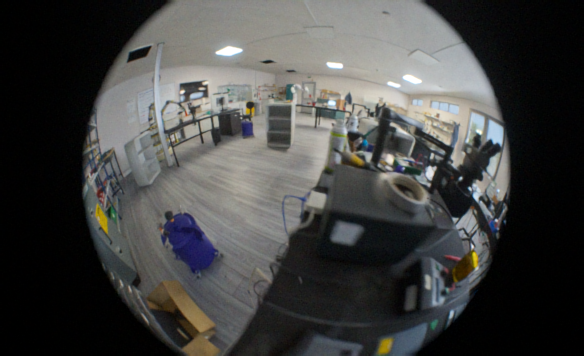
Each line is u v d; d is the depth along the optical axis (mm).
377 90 5863
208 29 984
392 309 115
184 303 321
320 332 108
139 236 626
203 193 1414
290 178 1792
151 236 717
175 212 1082
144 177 1235
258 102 5971
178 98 2660
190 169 1864
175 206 1153
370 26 986
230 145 2777
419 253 209
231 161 2135
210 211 1199
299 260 239
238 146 2721
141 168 1147
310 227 313
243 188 1562
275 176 1815
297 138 3260
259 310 143
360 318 120
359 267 218
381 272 197
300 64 4686
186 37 883
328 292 179
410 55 1272
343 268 220
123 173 1340
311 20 1228
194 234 585
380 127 346
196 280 587
